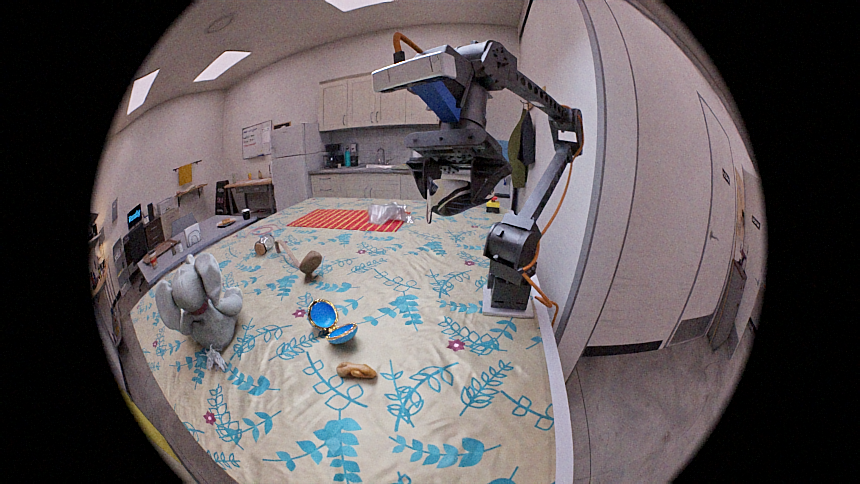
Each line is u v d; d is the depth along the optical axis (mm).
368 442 274
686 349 1089
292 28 1962
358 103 2869
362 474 222
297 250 860
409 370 411
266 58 2702
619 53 519
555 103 473
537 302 600
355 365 386
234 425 231
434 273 733
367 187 3005
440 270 750
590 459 686
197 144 3135
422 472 233
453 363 427
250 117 3531
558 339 1053
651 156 875
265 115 3469
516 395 352
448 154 306
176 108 2086
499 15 2031
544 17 1088
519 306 550
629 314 1225
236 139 3766
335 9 1776
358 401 342
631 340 1287
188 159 2998
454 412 330
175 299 285
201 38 725
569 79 979
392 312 564
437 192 303
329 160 3104
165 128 1994
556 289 1249
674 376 921
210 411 229
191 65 1253
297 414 297
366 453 256
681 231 945
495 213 1328
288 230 1058
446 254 852
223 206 3804
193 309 315
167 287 274
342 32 2534
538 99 416
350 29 2477
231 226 1565
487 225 1139
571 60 882
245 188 3502
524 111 2177
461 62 252
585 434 857
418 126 3140
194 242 1236
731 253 708
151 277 758
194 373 288
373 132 3284
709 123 486
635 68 693
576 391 1155
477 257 833
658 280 1097
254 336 442
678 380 856
